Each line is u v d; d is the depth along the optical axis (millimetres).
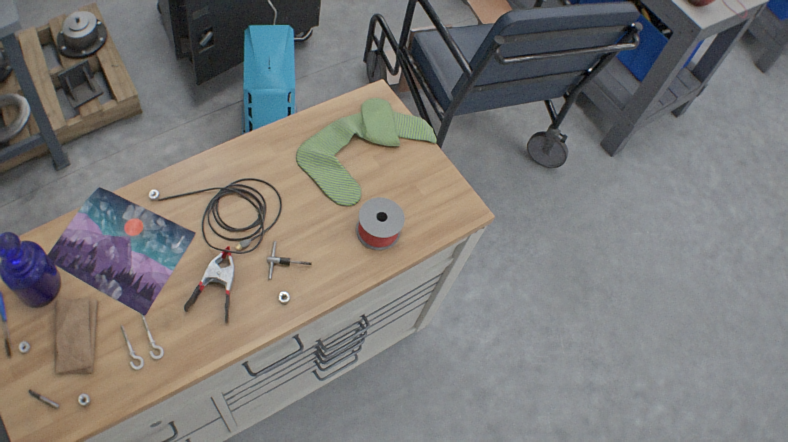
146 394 1057
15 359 1032
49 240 1180
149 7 2842
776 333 2415
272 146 1404
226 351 1132
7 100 2235
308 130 1445
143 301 1152
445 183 1427
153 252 1211
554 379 2155
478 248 2403
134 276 1176
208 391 1264
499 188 2578
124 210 1251
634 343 2284
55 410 1000
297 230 1298
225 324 1160
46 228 1193
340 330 1494
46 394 1012
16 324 1070
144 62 2642
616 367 2217
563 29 1782
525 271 2381
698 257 2565
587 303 2348
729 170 2905
